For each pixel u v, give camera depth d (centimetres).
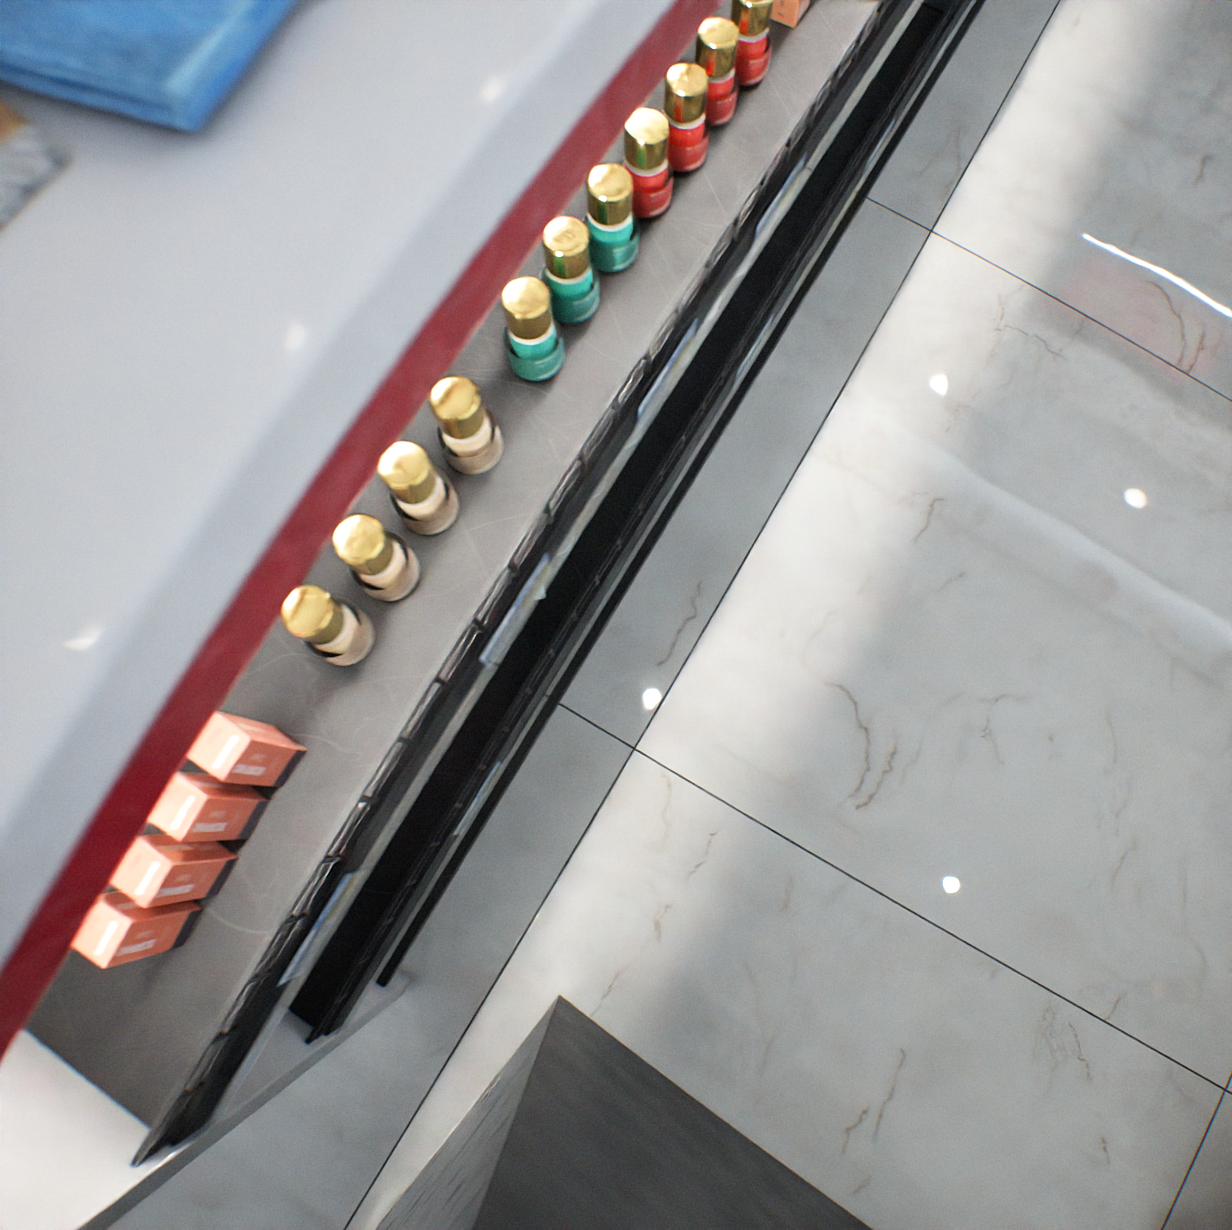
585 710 104.2
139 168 16.8
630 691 104.6
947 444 111.3
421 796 72.7
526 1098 59.8
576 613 74.4
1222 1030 94.8
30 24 16.1
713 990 97.0
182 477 15.2
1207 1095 93.2
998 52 126.0
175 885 40.5
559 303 50.6
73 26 16.1
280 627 49.4
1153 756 102.2
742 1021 96.2
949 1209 91.1
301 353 15.8
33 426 15.5
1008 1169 92.0
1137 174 120.9
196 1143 45.5
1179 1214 90.3
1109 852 99.8
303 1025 67.9
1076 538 108.4
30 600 14.7
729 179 55.7
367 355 17.4
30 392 15.6
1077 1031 95.3
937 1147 92.7
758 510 109.5
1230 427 111.8
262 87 17.2
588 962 97.9
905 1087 94.3
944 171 120.8
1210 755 102.1
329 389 16.8
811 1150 92.9
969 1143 92.7
